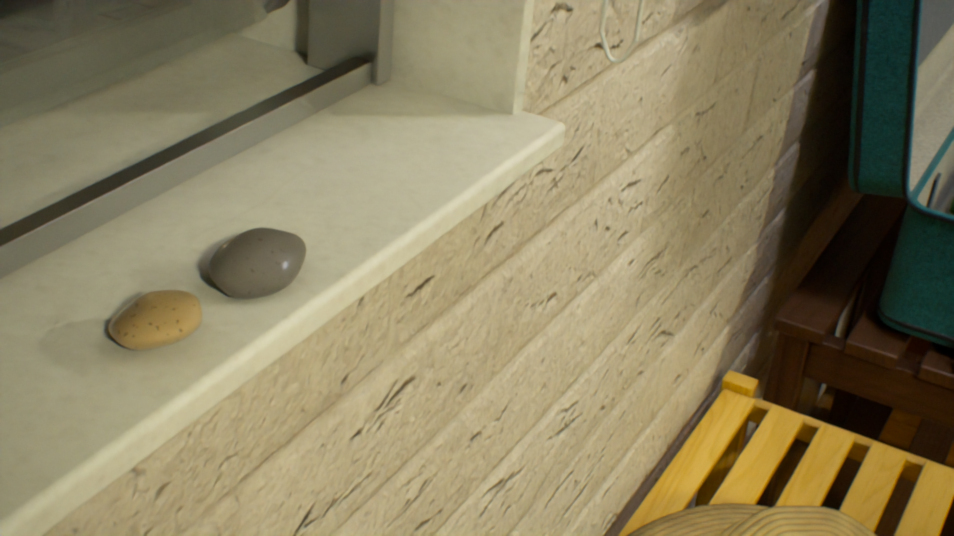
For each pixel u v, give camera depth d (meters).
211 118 0.665
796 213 1.523
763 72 1.166
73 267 0.526
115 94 0.682
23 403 0.446
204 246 0.550
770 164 1.315
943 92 1.649
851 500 1.230
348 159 0.635
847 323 2.188
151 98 0.681
